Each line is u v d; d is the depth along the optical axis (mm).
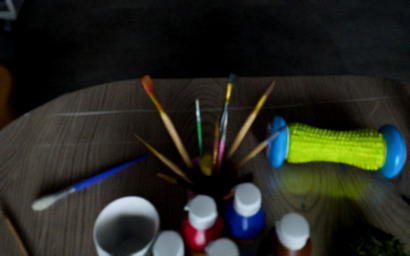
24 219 623
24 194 655
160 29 2326
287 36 2329
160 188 670
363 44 2299
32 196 652
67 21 2342
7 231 609
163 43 2226
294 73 2080
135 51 2160
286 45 2262
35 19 2341
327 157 678
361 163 678
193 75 2033
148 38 2255
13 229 605
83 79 1975
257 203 476
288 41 2292
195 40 2261
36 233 607
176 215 636
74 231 611
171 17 2427
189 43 2237
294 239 445
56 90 1909
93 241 600
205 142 748
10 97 1335
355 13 2548
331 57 2196
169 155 722
